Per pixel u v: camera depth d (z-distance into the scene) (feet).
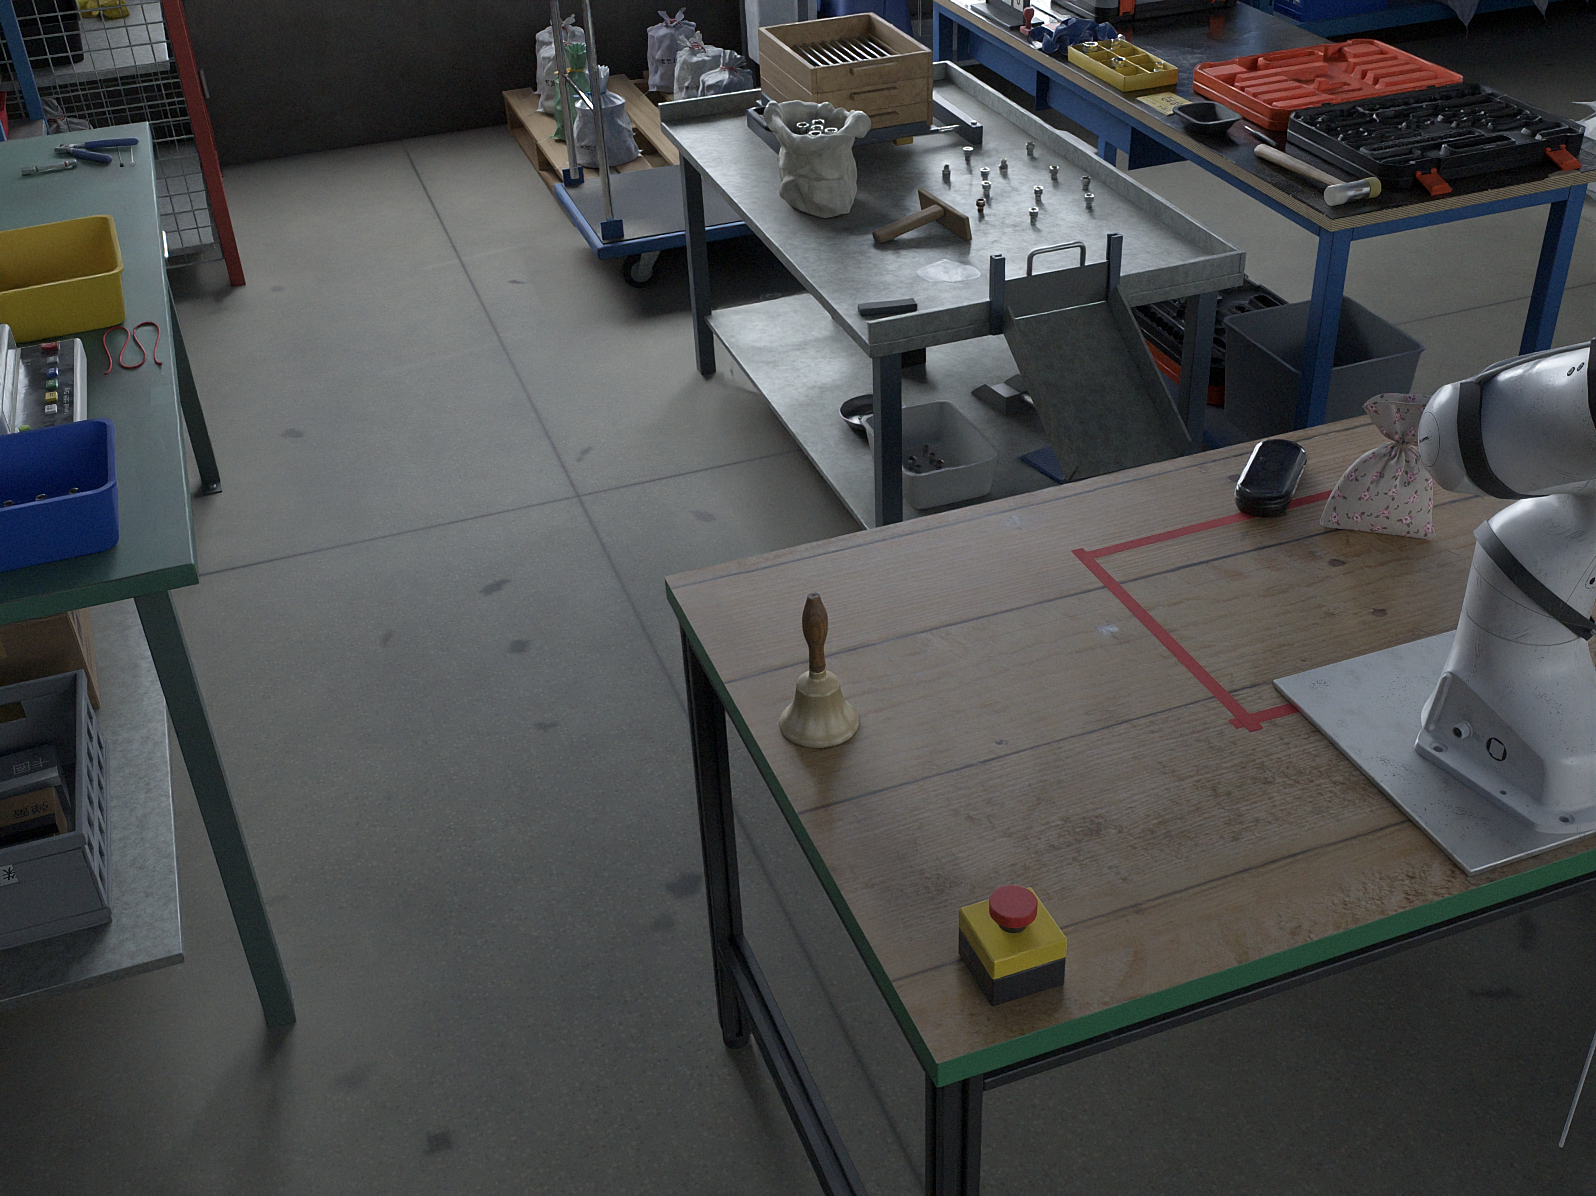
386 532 11.721
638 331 14.319
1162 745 5.491
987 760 5.463
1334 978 7.968
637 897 8.608
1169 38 12.377
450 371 13.816
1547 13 21.129
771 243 10.567
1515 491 4.760
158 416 7.552
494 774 9.475
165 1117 7.556
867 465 11.211
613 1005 8.005
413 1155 7.330
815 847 5.158
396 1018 7.991
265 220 16.863
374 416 13.198
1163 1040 7.697
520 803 9.257
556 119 17.144
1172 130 10.758
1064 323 9.475
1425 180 9.648
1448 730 5.335
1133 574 6.337
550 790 9.339
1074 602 6.197
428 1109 7.535
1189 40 12.315
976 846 5.125
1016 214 10.750
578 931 8.423
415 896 8.678
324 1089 7.653
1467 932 8.179
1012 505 6.790
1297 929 4.786
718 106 12.659
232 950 8.408
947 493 10.675
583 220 15.032
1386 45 11.540
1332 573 6.289
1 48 14.200
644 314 14.606
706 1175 7.184
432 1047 7.834
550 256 15.784
